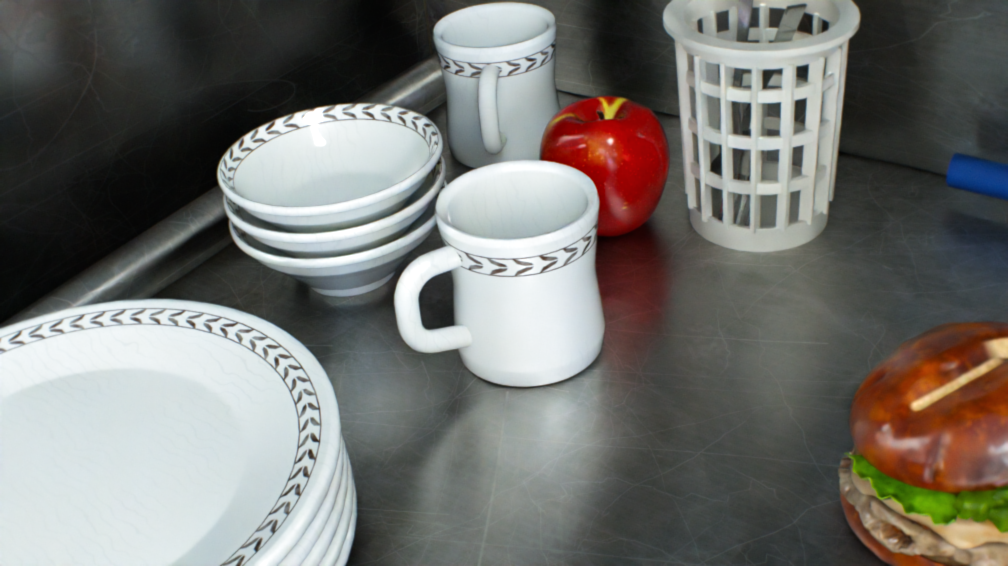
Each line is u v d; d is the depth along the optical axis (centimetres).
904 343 54.8
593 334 65.7
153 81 83.7
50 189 79.1
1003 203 76.3
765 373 64.7
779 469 58.6
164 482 53.6
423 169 69.2
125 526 51.5
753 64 67.0
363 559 56.3
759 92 68.0
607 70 91.4
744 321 68.6
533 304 62.8
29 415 58.5
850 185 79.8
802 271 72.1
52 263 80.8
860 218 76.4
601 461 60.3
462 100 83.7
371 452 62.4
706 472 58.9
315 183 76.1
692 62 74.5
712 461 59.5
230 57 89.0
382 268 71.5
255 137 75.4
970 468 48.1
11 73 74.2
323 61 97.1
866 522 52.2
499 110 83.1
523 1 92.6
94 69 79.4
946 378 51.5
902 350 54.0
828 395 62.7
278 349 59.3
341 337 71.0
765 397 63.1
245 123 92.0
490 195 67.1
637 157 72.5
